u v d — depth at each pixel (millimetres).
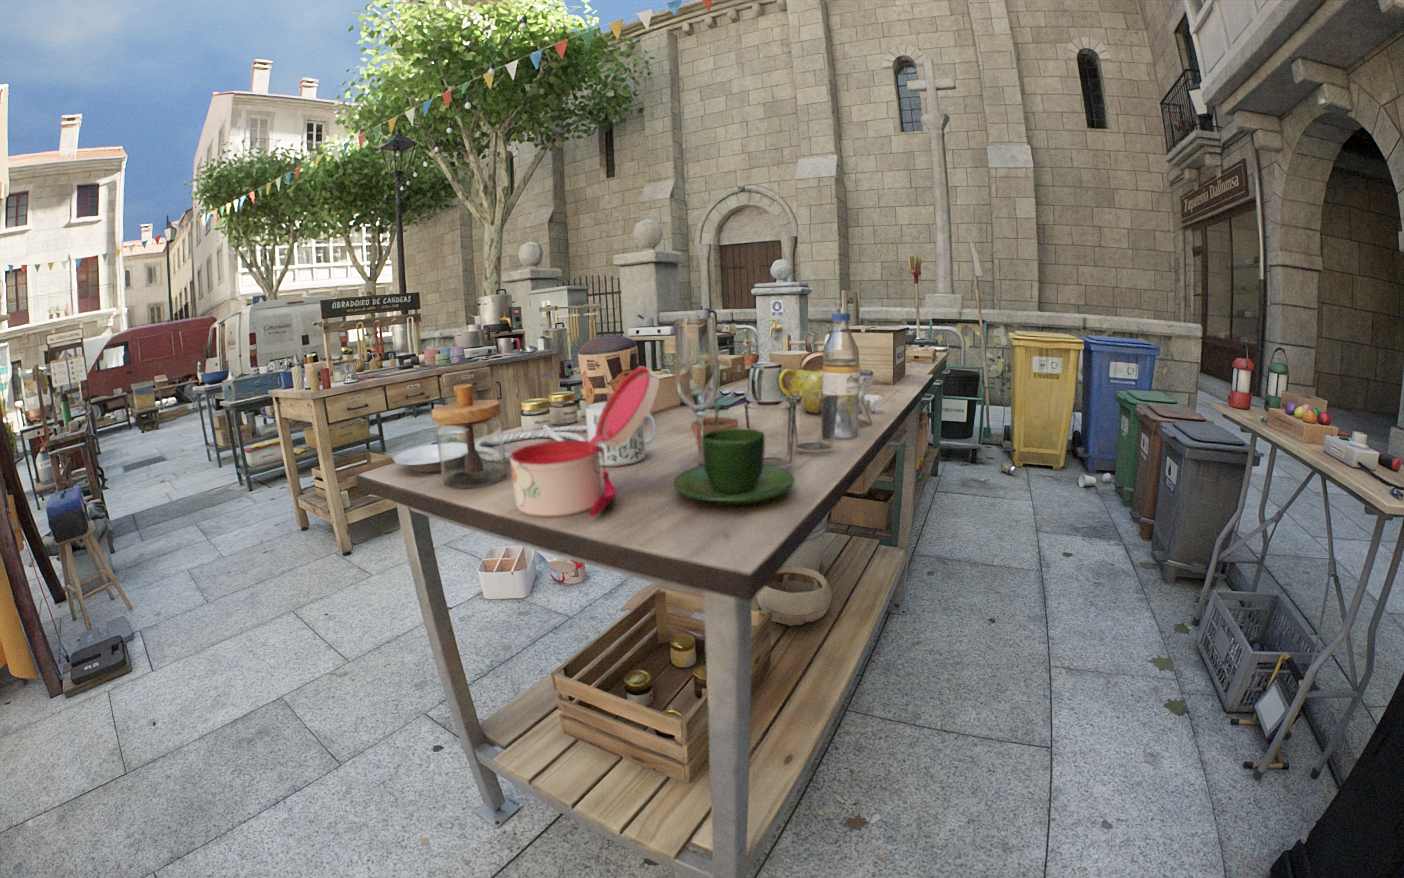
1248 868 514
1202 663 1199
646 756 923
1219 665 1084
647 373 710
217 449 4385
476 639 1810
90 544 1653
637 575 616
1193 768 849
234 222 12120
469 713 984
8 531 1043
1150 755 949
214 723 1188
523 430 1085
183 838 755
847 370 895
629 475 784
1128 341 2809
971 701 1338
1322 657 619
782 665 1235
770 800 837
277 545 2591
